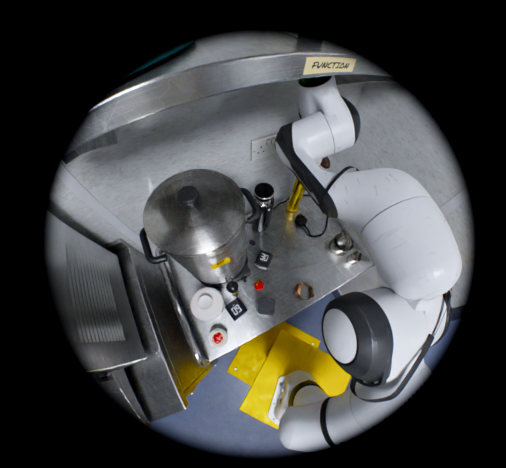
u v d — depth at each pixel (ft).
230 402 4.062
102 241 2.116
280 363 2.286
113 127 0.525
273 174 2.721
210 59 0.524
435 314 0.699
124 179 1.628
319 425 0.993
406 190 0.699
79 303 1.257
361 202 0.814
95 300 1.463
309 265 2.605
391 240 0.688
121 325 1.673
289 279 2.515
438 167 1.677
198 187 1.350
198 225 1.233
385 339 0.614
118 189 1.678
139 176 1.690
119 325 1.639
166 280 2.179
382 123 2.030
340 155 2.887
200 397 4.068
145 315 2.069
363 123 2.260
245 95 1.521
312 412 1.104
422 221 0.628
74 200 1.487
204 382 4.210
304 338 4.678
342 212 0.935
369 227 0.784
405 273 0.644
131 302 2.114
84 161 1.275
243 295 2.407
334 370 2.266
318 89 1.079
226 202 1.324
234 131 1.799
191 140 1.657
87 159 1.279
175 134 1.529
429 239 0.600
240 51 0.560
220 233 1.252
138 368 1.840
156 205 1.298
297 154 1.159
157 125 1.384
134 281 2.214
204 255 1.277
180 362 2.223
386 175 0.774
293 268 2.578
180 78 0.507
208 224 1.242
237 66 0.552
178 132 1.528
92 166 1.353
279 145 1.264
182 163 1.823
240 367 4.355
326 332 0.781
